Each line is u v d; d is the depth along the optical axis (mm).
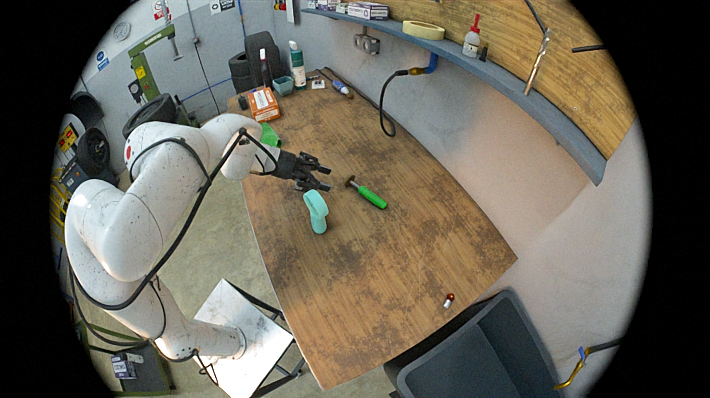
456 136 678
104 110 1356
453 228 657
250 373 479
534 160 436
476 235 642
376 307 535
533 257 528
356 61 1003
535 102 276
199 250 1545
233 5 1553
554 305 459
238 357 495
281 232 650
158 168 158
